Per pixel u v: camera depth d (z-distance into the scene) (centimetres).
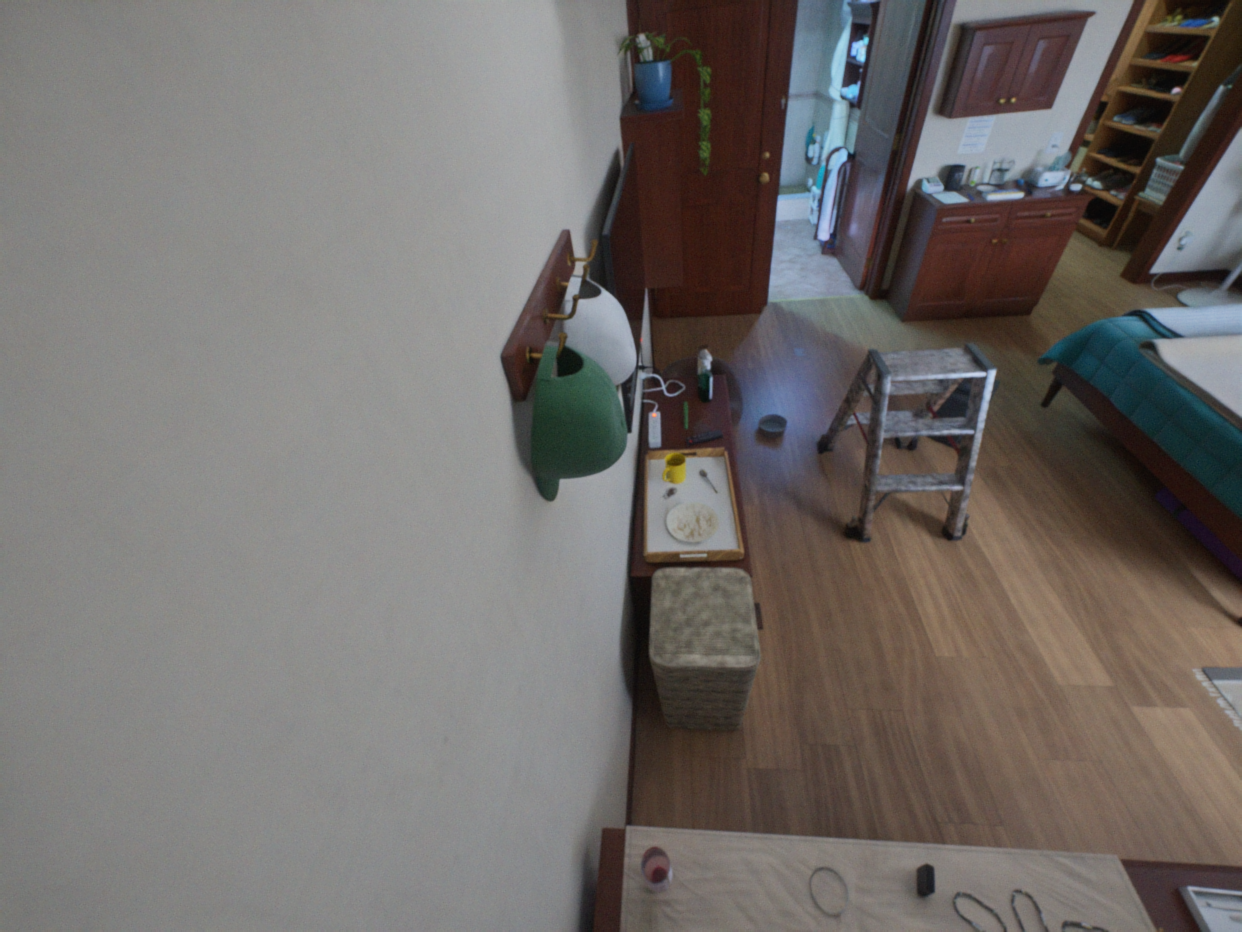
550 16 84.5
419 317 40.1
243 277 24.1
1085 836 146.3
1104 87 300.4
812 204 536.5
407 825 36.8
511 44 64.2
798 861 89.9
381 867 33.6
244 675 23.6
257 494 24.6
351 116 32.3
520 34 68.0
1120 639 186.8
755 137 318.8
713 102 307.5
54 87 16.9
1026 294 348.8
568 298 76.2
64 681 16.8
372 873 32.7
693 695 153.9
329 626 29.3
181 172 21.2
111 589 18.3
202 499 21.8
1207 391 196.5
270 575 25.2
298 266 27.6
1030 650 187.0
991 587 207.3
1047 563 212.9
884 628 198.7
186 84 21.5
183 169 21.3
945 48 294.0
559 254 80.5
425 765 39.5
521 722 62.0
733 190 340.1
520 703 61.8
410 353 38.7
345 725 30.5
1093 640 187.5
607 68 152.9
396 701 35.8
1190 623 188.7
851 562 222.6
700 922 85.2
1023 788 156.2
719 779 165.8
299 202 27.8
